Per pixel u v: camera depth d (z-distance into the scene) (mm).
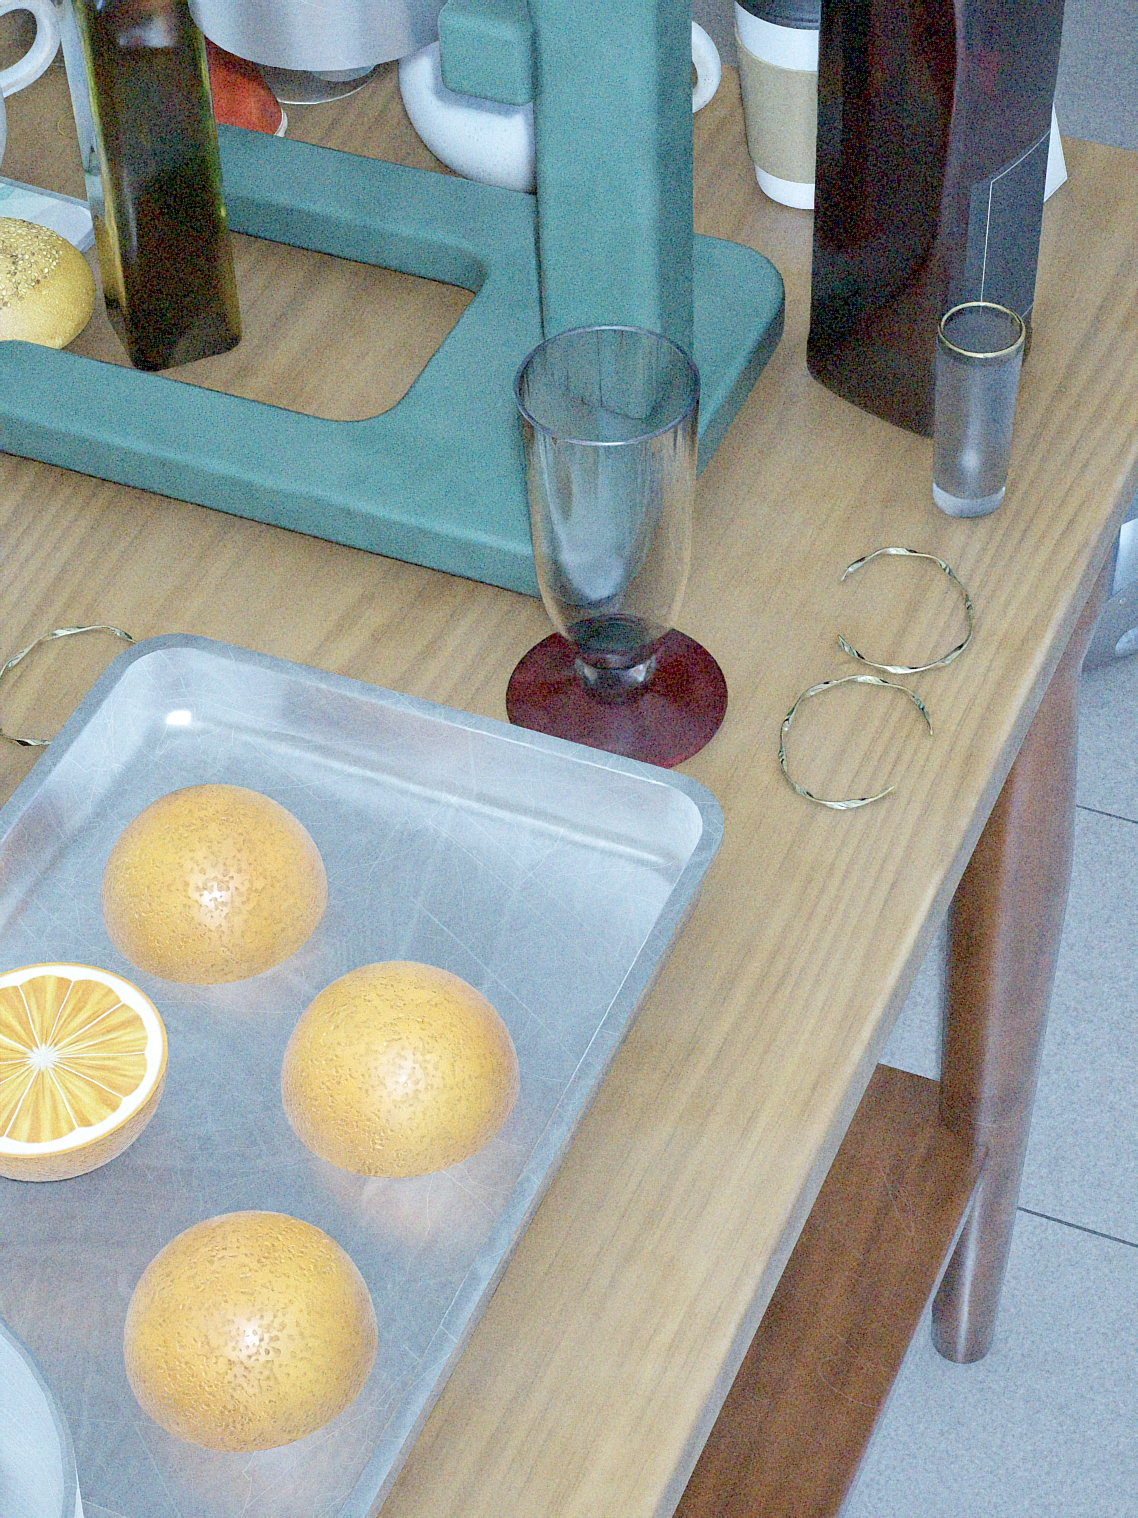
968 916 1516
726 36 2752
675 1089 950
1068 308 1204
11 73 1262
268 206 1222
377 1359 883
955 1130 1645
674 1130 940
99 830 1027
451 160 1247
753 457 1150
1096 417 1159
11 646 1094
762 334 1154
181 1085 953
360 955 986
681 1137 938
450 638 1090
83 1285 903
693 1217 918
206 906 968
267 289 1229
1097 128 2639
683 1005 973
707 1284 901
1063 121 2647
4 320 1177
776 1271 923
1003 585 1099
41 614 1105
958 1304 1761
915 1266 1593
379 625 1095
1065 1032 1972
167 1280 867
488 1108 928
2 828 987
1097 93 2674
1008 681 1066
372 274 1234
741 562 1111
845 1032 963
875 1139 1649
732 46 2741
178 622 1100
